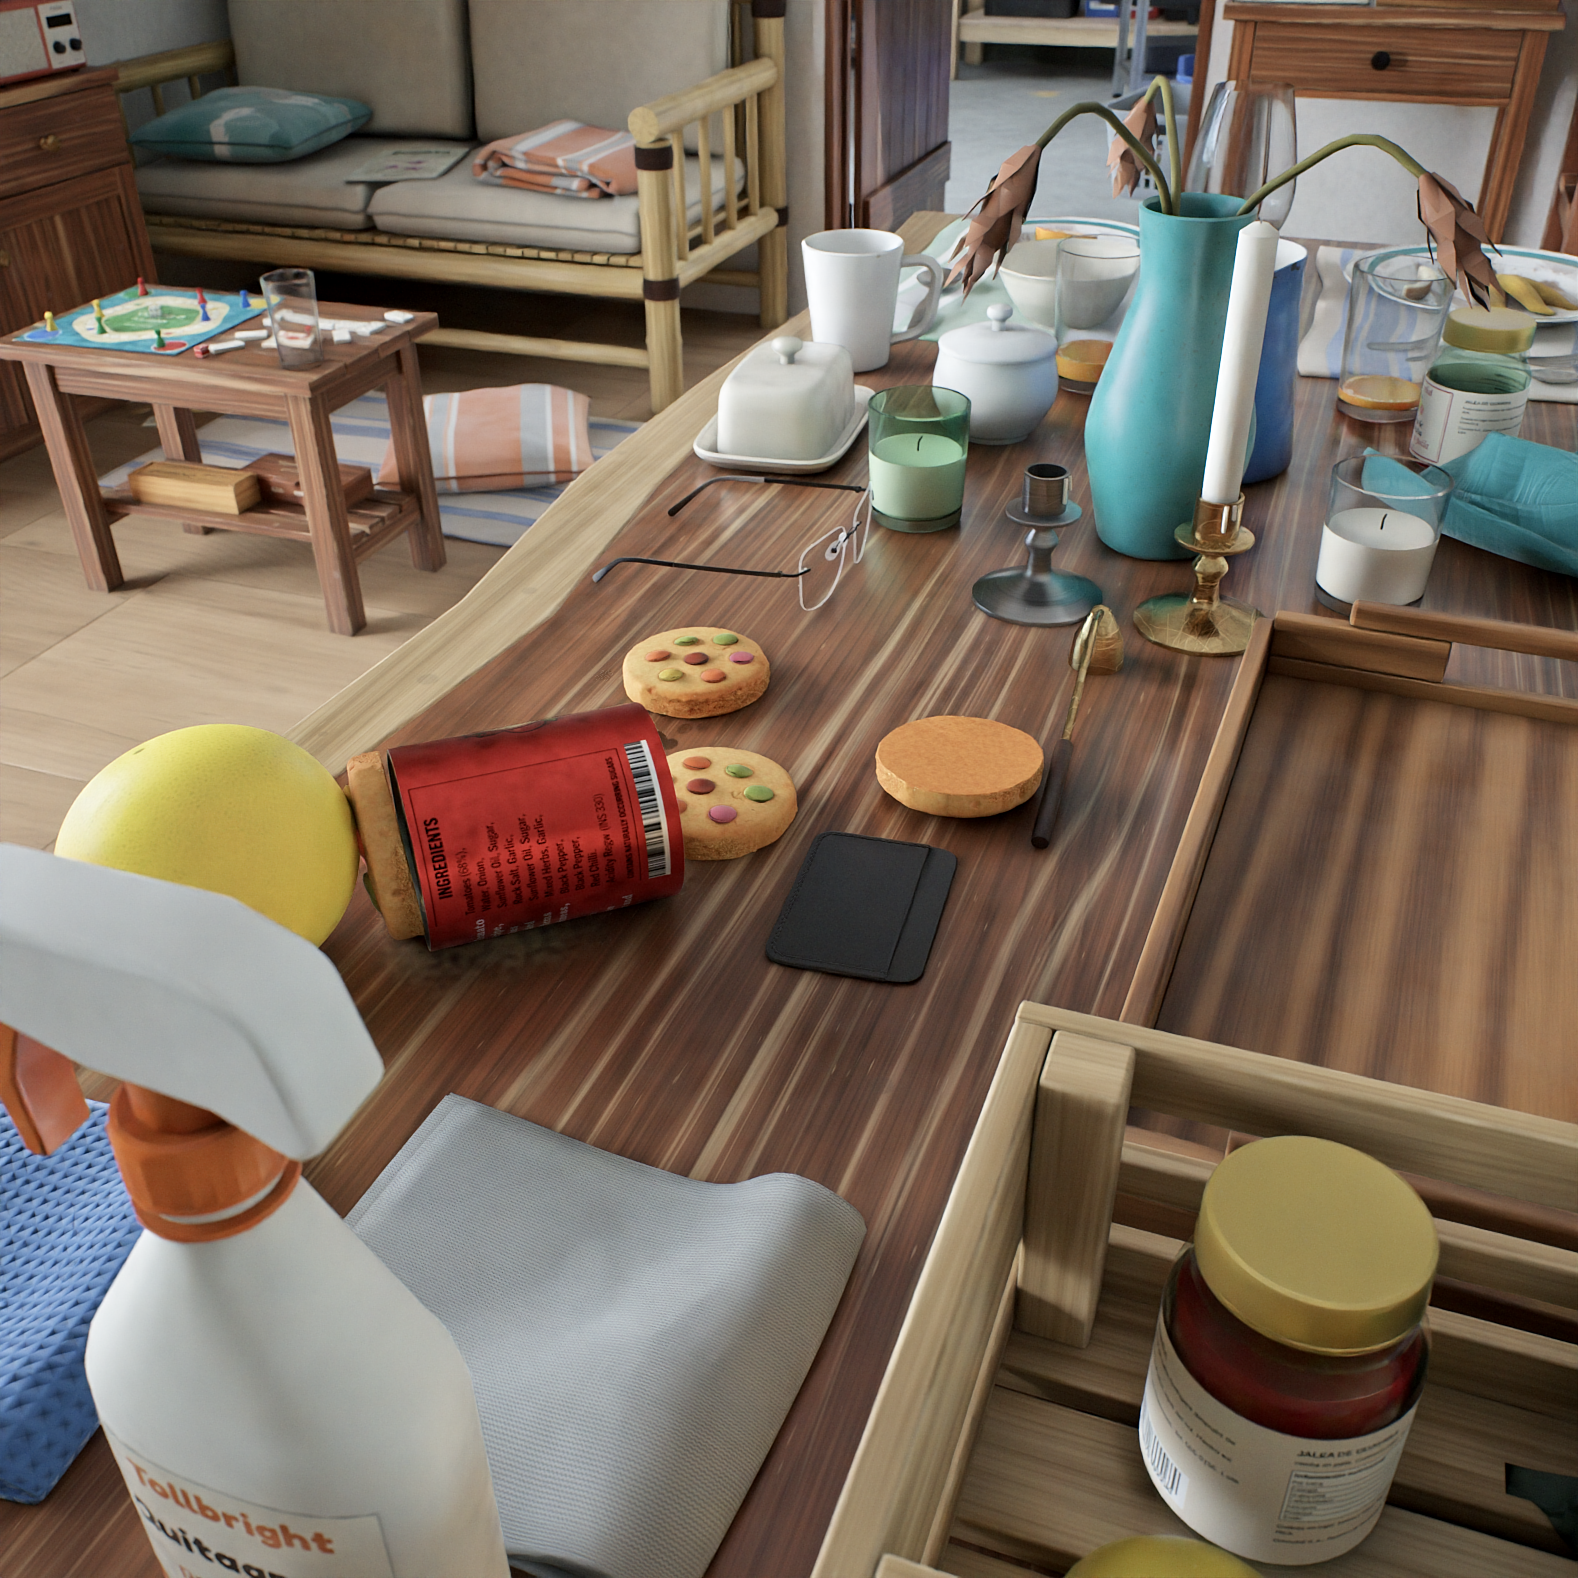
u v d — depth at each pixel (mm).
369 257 3455
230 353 2378
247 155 3531
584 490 1103
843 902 690
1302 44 2948
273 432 3325
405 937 662
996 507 1068
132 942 275
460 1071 609
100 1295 501
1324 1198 397
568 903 652
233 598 2662
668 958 666
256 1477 329
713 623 927
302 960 282
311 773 625
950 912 690
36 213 3112
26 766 2216
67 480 2575
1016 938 674
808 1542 445
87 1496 460
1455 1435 458
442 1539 348
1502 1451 453
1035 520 905
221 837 585
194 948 275
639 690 837
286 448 3243
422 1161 561
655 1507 436
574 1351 482
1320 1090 429
